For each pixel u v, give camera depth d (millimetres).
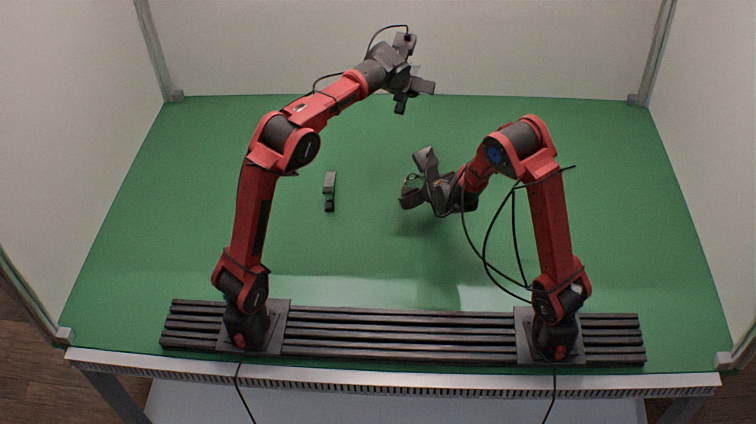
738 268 1084
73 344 1167
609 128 1561
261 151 953
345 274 1267
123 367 1146
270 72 1679
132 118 1546
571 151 1502
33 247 1119
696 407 1190
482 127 1582
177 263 1309
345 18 1537
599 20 1469
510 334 1113
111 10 1384
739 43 1063
